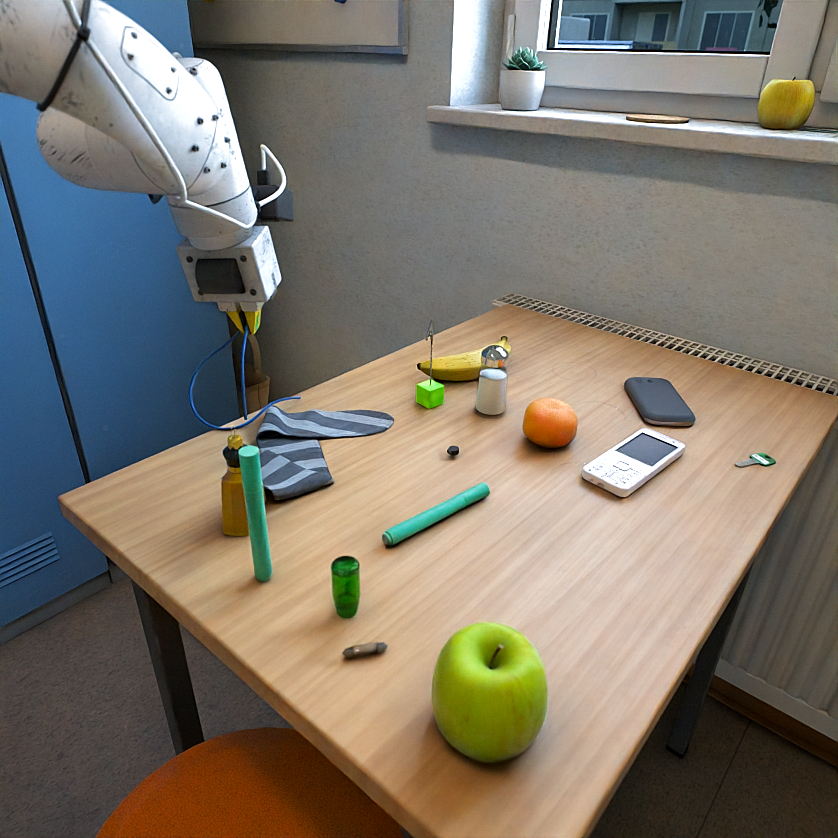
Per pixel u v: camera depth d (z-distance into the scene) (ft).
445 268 4.676
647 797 3.779
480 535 1.988
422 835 1.259
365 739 1.388
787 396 2.876
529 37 4.137
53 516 4.503
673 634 1.664
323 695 1.480
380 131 4.613
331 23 4.499
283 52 4.947
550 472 2.301
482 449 2.424
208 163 1.532
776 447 2.490
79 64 1.232
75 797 3.697
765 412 2.738
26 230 3.783
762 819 3.686
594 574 1.850
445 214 4.504
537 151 3.895
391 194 4.756
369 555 1.897
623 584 1.818
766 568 3.549
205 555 1.879
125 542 1.919
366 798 2.232
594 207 3.790
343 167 4.970
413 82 4.288
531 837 1.222
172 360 4.809
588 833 1.278
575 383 2.937
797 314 3.297
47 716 4.137
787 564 3.475
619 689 1.514
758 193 3.217
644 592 1.793
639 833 3.602
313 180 5.235
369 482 2.219
